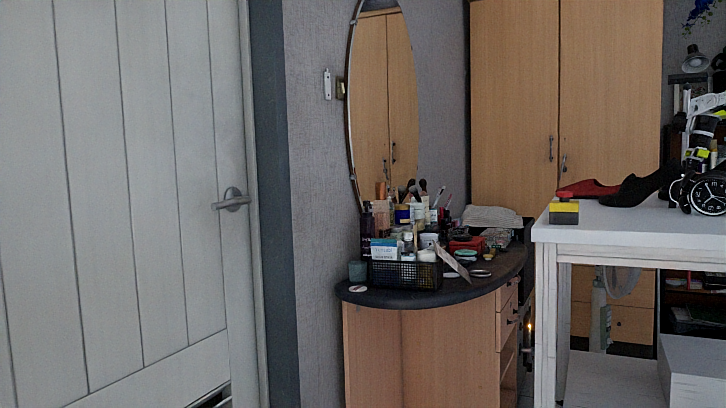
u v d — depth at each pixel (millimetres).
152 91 1006
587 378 1853
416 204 1790
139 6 973
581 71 2473
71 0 849
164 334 1046
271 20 1194
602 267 2090
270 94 1218
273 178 1242
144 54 987
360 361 1565
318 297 1419
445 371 1810
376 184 1585
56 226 836
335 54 1477
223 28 1178
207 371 1155
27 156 791
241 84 1240
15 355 780
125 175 954
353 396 1526
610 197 1537
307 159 1353
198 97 1119
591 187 1757
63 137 847
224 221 1196
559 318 2079
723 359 1635
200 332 1139
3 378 764
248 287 1281
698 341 1789
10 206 770
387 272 1401
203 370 1144
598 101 2454
